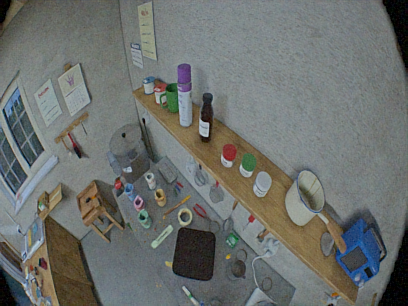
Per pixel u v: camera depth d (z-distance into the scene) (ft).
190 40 1.736
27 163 2.016
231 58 1.424
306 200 1.206
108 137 4.581
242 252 2.817
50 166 2.724
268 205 1.238
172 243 2.968
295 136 1.207
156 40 2.307
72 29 2.053
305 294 1.807
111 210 6.012
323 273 0.706
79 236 4.668
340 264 0.647
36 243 1.775
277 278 2.319
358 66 0.422
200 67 1.840
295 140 1.223
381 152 0.354
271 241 2.100
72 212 4.070
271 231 1.110
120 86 4.182
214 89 1.832
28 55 1.074
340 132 0.771
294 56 0.903
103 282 3.905
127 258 4.795
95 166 4.512
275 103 1.257
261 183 1.222
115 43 3.358
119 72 3.929
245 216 2.523
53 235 2.766
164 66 2.488
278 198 1.275
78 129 3.461
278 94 1.190
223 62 1.529
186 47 1.854
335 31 0.494
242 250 2.846
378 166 0.402
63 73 2.326
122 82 4.178
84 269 3.964
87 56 2.826
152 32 2.242
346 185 0.811
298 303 2.137
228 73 1.550
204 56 1.697
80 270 3.438
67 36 2.020
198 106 2.219
